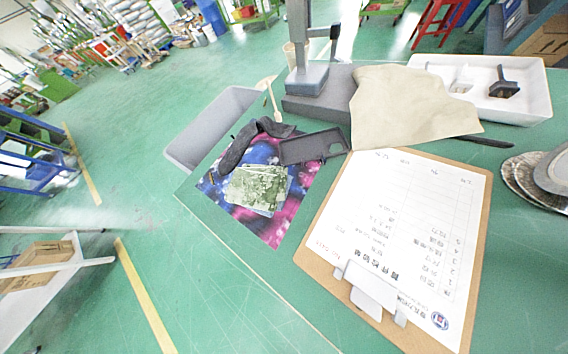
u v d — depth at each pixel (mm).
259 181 260
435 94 270
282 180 255
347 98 287
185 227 1168
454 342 137
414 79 287
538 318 132
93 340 921
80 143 2632
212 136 905
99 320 975
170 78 3110
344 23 2295
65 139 2968
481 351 132
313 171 269
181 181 1441
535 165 183
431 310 150
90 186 1825
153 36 4759
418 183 213
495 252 161
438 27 1502
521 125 215
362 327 159
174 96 2555
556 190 152
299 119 348
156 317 897
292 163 279
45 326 1051
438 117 244
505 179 189
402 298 160
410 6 2052
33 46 11597
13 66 11240
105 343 896
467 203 187
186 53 3804
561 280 139
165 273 1023
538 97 218
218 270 945
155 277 1026
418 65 333
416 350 140
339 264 190
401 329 150
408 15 1938
